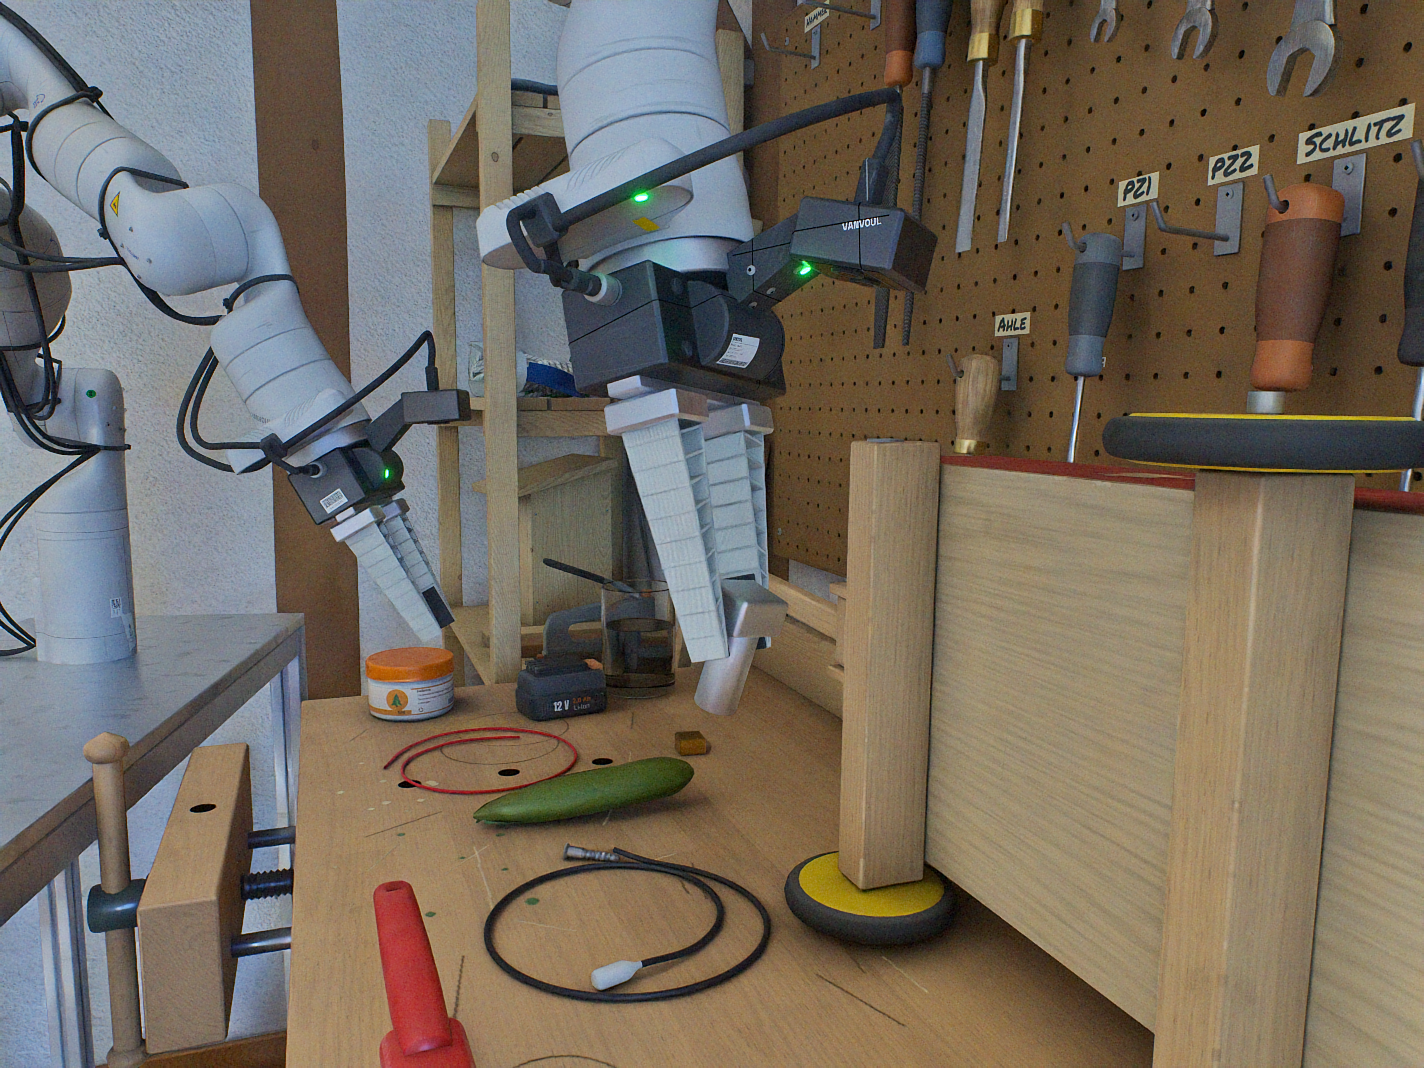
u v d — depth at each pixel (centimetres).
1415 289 47.1
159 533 172.6
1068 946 53.6
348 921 66.5
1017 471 56.9
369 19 173.8
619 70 41.5
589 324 40.1
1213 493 38.2
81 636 117.9
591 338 40.0
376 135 176.5
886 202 90.4
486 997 58.2
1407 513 36.3
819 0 109.4
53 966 145.9
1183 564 45.6
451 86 179.6
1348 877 38.7
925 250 40.0
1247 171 60.5
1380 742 37.4
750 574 44.5
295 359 75.0
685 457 40.3
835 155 107.5
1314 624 37.9
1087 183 73.0
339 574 183.2
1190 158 64.5
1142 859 48.5
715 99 43.0
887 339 99.3
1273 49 58.7
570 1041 54.3
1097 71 71.7
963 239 78.9
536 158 152.4
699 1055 53.2
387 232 179.0
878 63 98.8
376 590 185.9
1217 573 38.1
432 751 98.7
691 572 41.1
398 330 181.6
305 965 61.3
